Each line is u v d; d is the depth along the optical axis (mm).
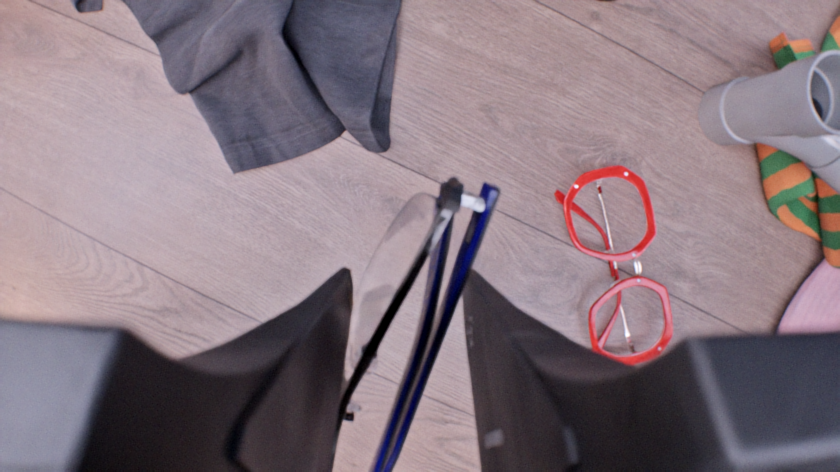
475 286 128
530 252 373
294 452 85
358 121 339
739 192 370
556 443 64
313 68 337
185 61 340
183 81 343
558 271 375
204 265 371
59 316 374
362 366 132
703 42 358
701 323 381
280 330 92
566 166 367
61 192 363
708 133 359
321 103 347
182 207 366
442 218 123
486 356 112
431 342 144
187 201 366
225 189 365
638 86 361
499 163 366
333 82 339
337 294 121
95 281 371
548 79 360
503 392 95
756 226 373
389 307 126
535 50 357
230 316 375
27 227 366
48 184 362
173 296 373
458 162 365
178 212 366
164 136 360
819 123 247
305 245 370
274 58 322
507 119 362
